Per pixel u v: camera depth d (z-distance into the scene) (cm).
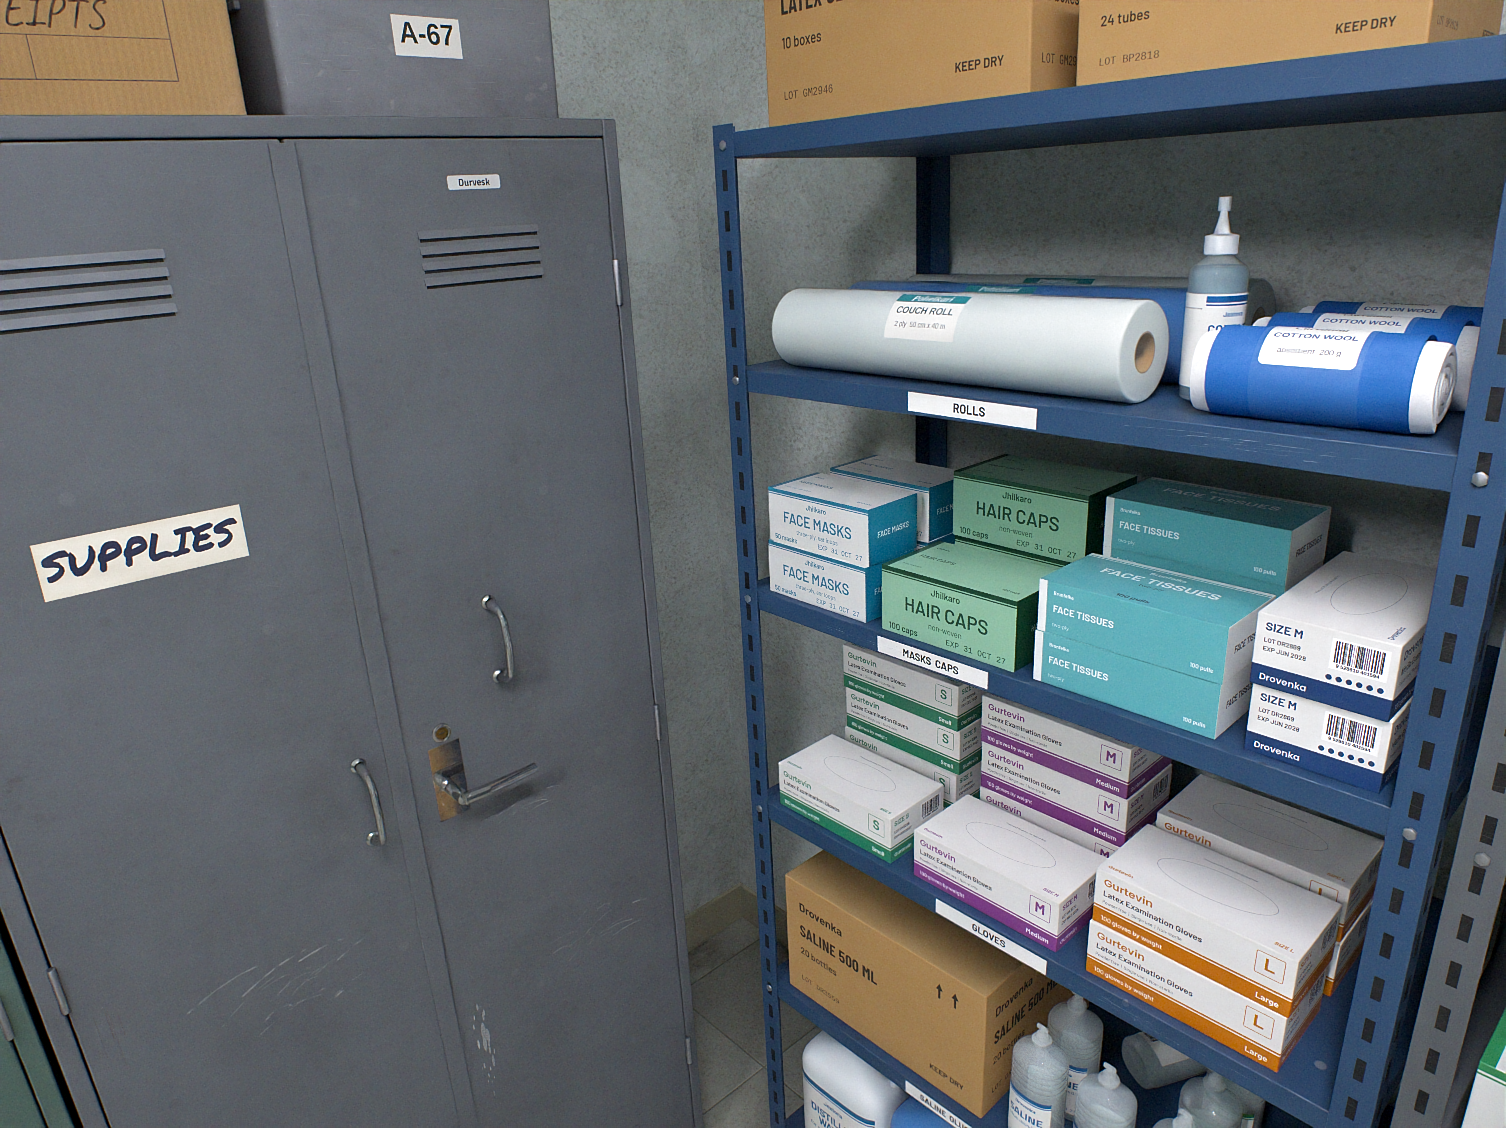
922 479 139.7
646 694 157.0
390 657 126.5
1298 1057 105.5
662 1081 179.3
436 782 134.7
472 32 124.8
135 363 100.6
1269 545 104.4
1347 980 115.4
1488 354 73.0
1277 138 120.8
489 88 127.9
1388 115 102.6
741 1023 223.7
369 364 116.8
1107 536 118.4
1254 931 103.4
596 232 133.5
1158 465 143.4
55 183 92.8
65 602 100.8
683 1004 179.0
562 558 141.0
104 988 111.1
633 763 158.3
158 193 98.7
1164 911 109.4
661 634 219.7
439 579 128.8
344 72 115.2
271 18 108.9
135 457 102.4
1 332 92.5
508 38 128.2
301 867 124.2
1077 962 121.0
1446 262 111.2
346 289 113.2
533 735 144.0
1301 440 84.9
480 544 131.7
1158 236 134.8
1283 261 123.9
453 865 139.4
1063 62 102.6
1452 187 108.9
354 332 114.8
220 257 103.8
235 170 103.0
